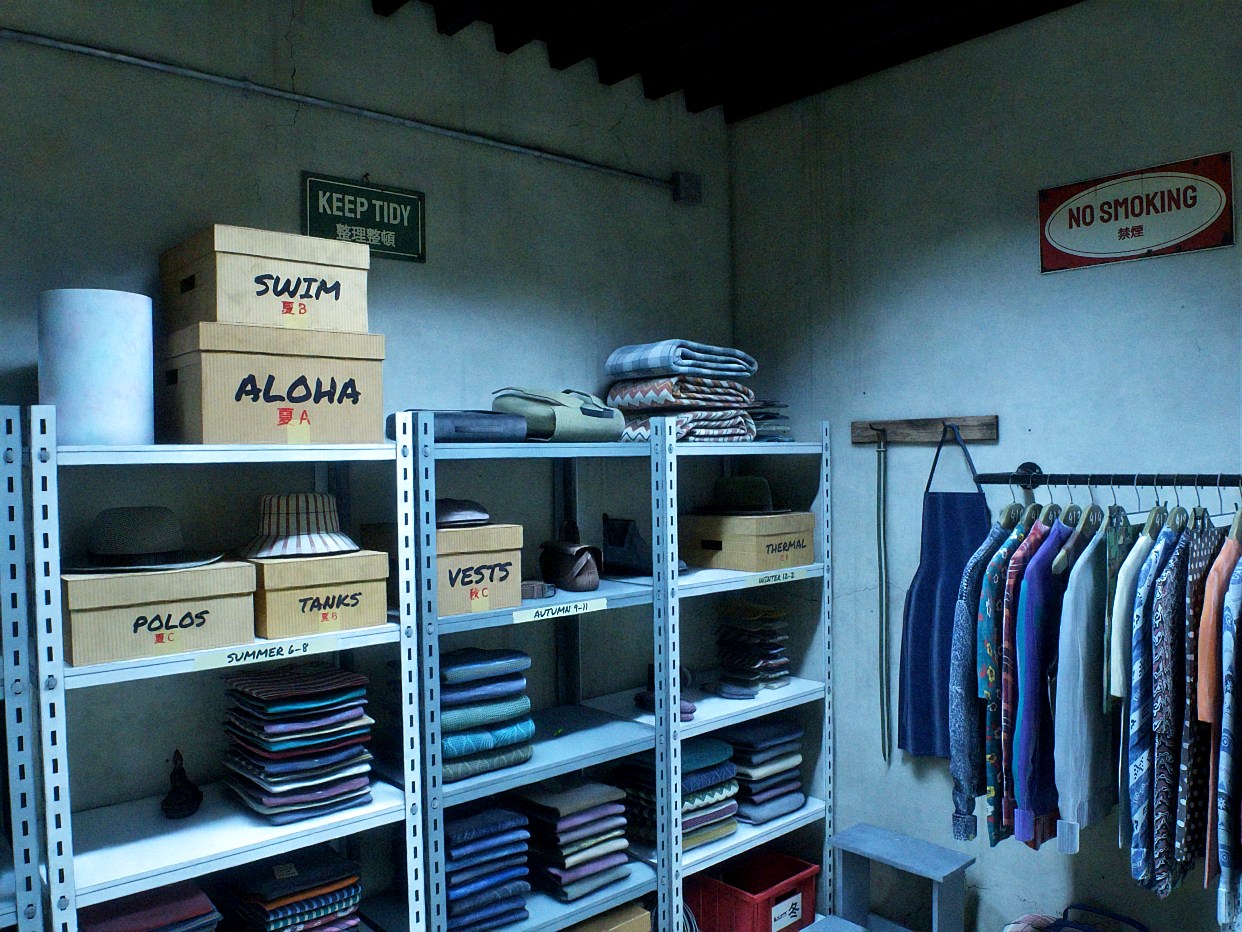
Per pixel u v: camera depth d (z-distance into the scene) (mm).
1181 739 1968
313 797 2009
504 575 2318
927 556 2874
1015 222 2682
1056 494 2615
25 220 1997
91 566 1864
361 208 2515
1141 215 2420
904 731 2949
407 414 2112
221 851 1842
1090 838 2555
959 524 2798
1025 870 2696
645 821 2843
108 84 2104
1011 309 2699
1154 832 1921
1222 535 2013
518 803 2624
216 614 1855
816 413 3223
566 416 2503
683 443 2688
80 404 1780
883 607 3003
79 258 2070
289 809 1991
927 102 2878
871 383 3057
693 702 2951
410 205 2612
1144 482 2129
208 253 1890
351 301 2068
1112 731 2193
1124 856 2487
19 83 1984
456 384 2718
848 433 3128
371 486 2543
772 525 2980
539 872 2541
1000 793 2211
